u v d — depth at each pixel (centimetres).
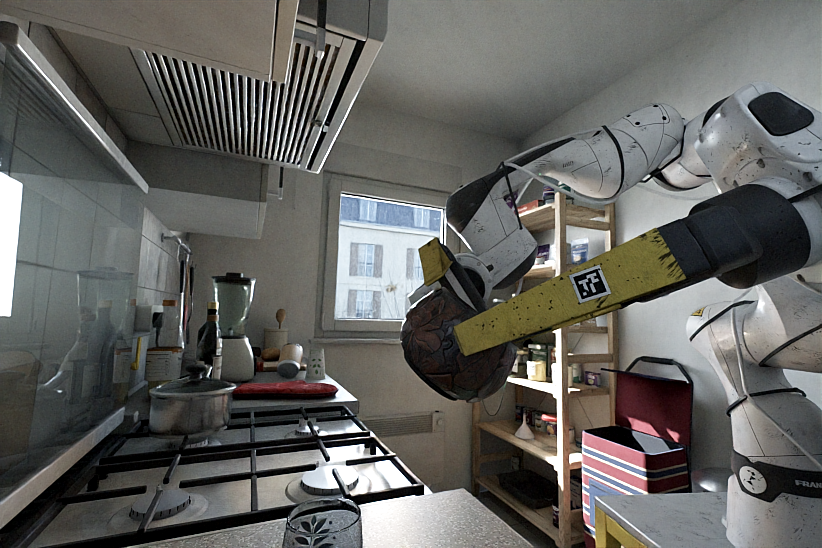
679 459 153.7
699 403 165.0
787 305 56.3
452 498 53.2
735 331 62.2
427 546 42.0
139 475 66.5
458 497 53.5
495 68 207.4
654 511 70.4
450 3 165.5
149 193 100.2
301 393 110.3
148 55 62.3
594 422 212.8
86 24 40.9
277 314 194.8
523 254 61.7
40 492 51.2
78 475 64.0
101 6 38.3
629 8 165.7
